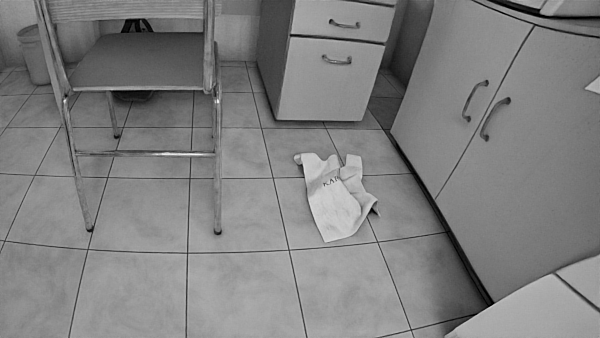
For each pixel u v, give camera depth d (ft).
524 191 2.003
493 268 2.234
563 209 1.738
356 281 2.665
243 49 6.108
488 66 2.371
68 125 2.425
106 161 3.792
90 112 4.610
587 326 1.293
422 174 3.447
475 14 2.464
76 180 2.665
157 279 2.636
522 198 2.017
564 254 1.733
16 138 4.033
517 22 2.032
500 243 2.191
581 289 1.297
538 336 1.454
